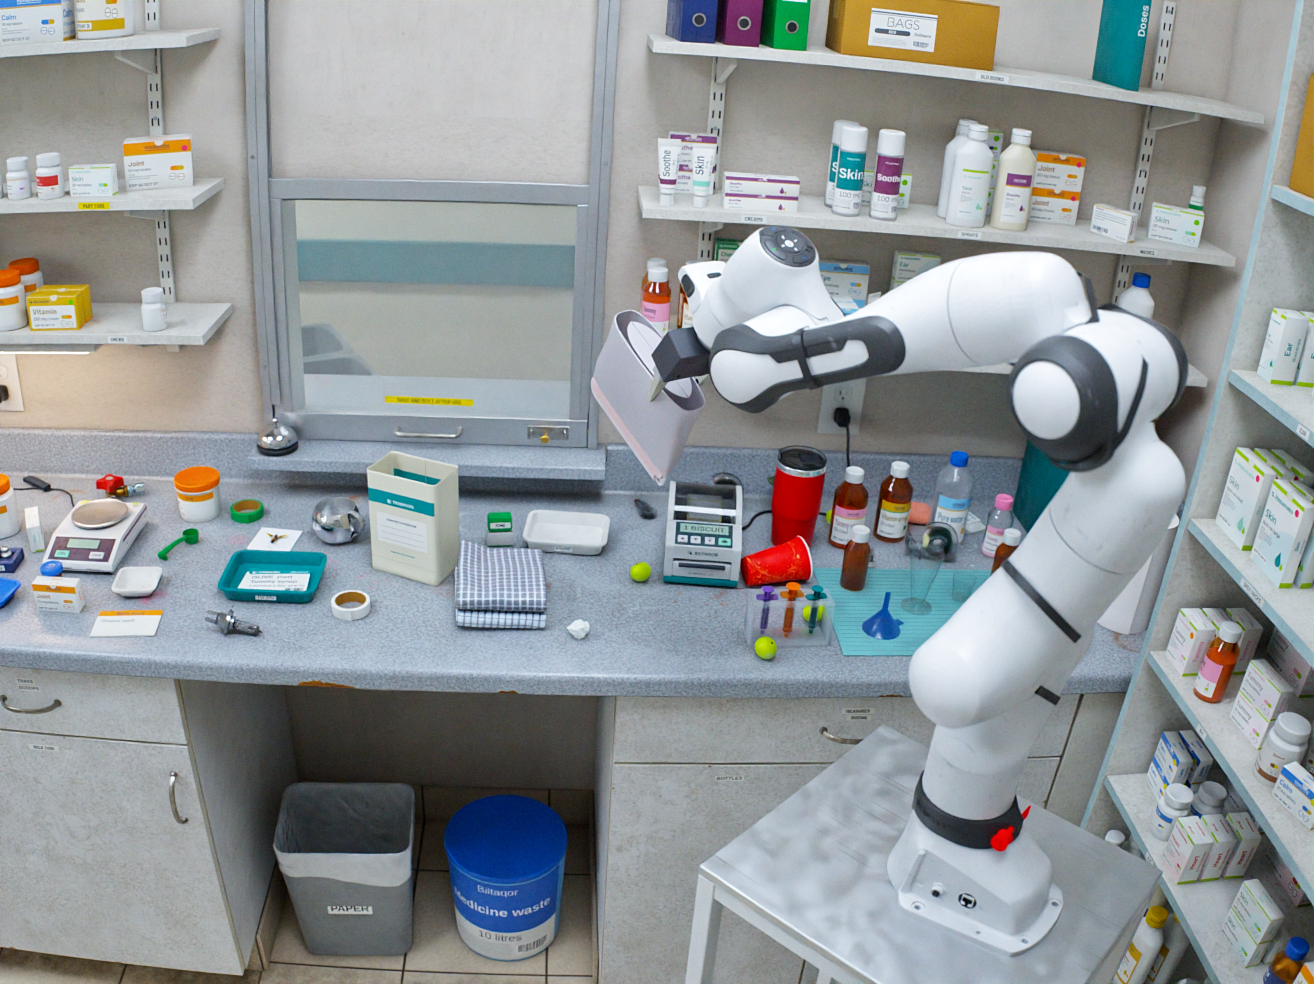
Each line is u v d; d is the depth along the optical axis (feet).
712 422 7.234
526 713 8.170
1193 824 5.168
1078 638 3.526
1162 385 3.211
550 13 6.042
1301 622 4.381
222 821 6.260
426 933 7.508
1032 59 6.304
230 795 6.449
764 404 4.049
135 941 6.368
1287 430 5.051
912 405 7.272
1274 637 5.476
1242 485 4.960
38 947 6.386
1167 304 7.060
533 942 7.327
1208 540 5.050
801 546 6.358
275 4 5.885
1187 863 5.097
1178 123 6.125
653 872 6.272
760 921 4.181
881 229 6.066
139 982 6.754
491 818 7.421
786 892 4.219
